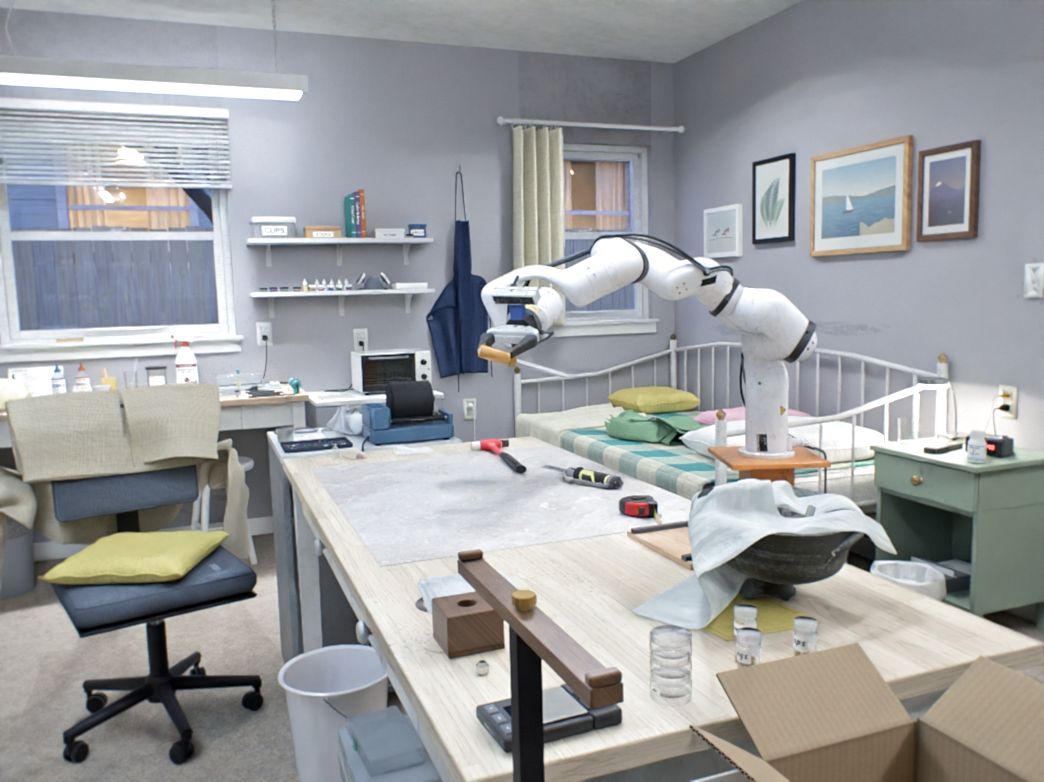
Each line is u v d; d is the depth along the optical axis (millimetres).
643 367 4968
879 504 3072
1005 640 995
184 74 3317
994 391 3034
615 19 4023
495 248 4566
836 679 848
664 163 4883
